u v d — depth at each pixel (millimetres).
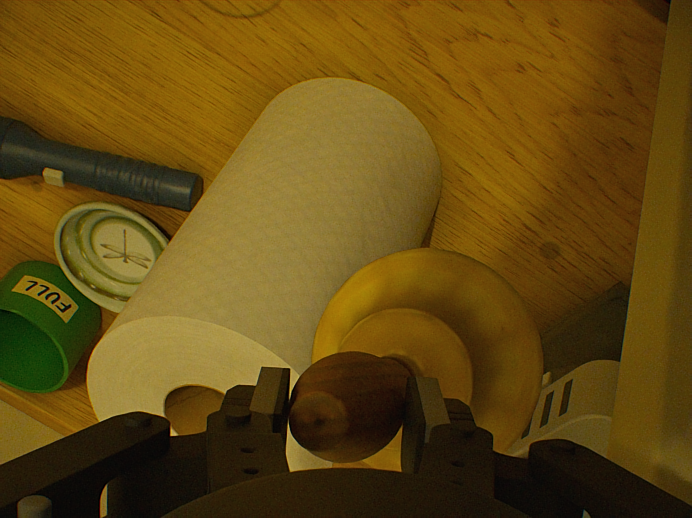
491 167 621
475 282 353
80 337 768
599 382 576
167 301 459
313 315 473
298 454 485
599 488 177
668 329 280
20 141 675
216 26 611
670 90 400
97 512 175
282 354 449
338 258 504
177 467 191
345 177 541
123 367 480
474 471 167
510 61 574
